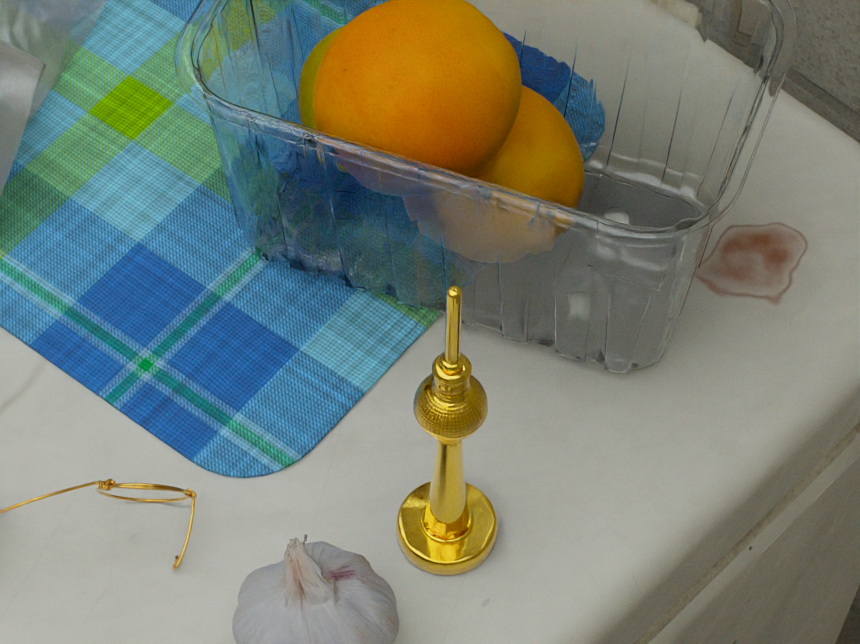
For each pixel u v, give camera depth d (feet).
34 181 2.528
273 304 2.424
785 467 2.377
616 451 2.319
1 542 2.252
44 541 2.253
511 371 2.379
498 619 2.201
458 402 2.007
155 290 2.435
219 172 2.535
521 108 2.327
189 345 2.391
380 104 2.128
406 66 2.122
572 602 2.216
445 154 2.153
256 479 2.298
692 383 2.370
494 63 2.152
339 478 2.299
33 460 2.311
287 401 2.348
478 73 2.138
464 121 2.141
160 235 2.481
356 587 2.082
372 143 2.147
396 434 2.331
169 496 2.286
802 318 2.421
